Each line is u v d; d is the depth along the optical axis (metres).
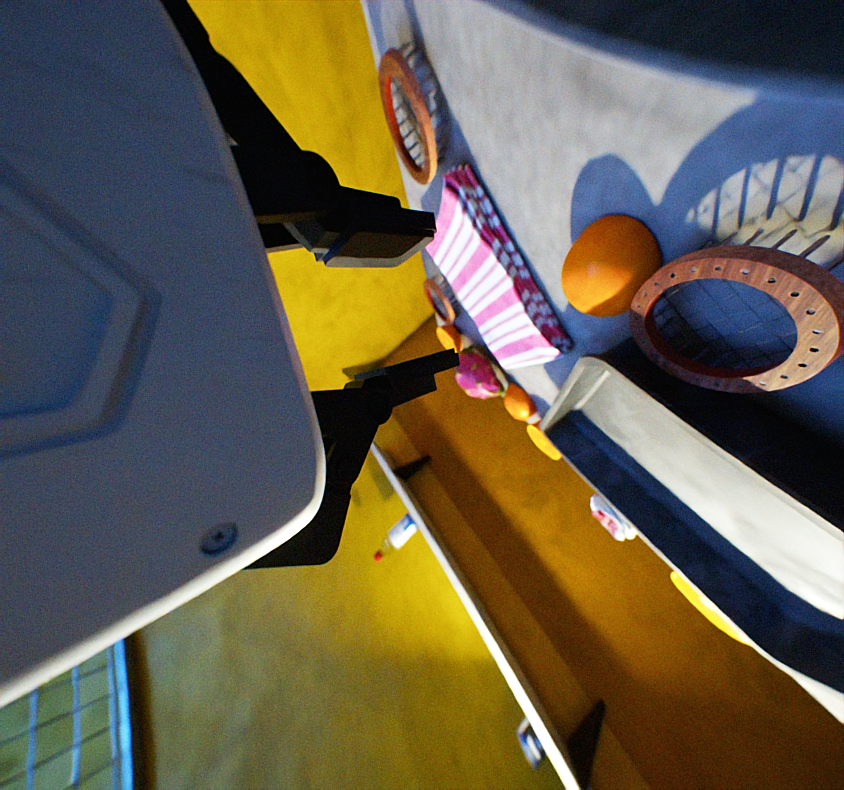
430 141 0.335
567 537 1.343
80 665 1.651
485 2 0.250
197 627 1.581
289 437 0.072
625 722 1.153
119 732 1.515
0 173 0.052
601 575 1.280
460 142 0.338
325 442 0.110
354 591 1.462
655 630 1.205
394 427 1.703
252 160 0.083
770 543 0.334
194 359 0.061
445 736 1.234
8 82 0.053
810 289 0.171
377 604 1.421
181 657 1.553
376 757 1.264
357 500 1.607
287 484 0.072
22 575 0.052
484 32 0.259
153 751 1.459
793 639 0.373
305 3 0.888
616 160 0.226
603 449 0.453
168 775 1.419
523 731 1.074
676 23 0.193
